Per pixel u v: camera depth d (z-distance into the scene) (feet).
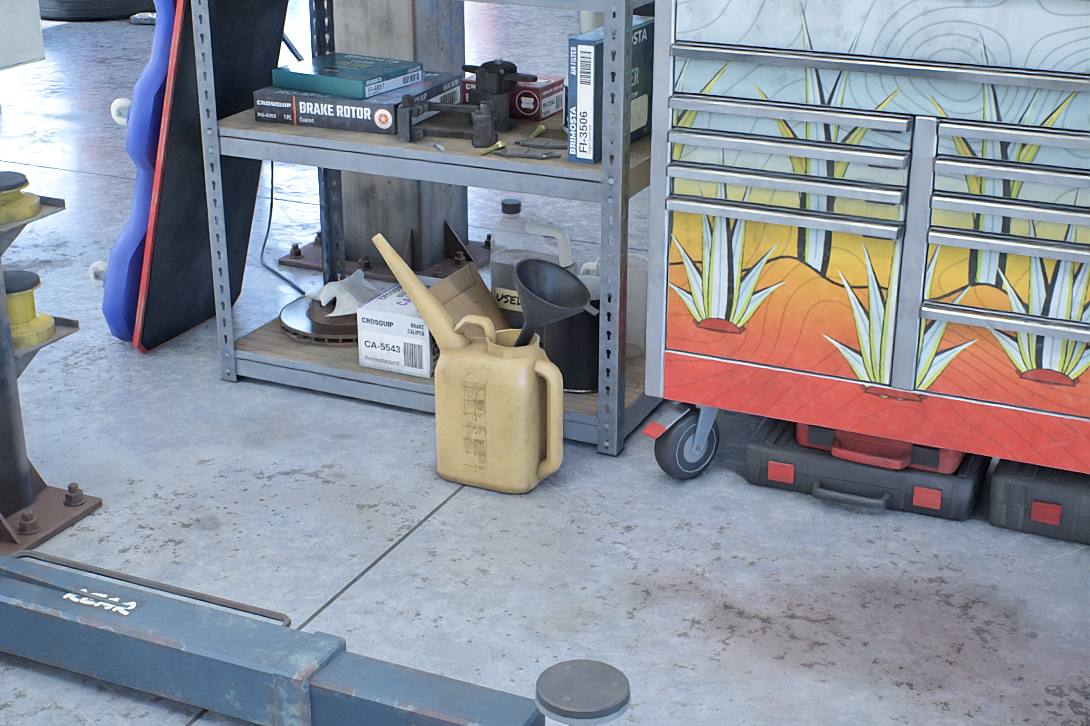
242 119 10.843
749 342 9.224
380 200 13.375
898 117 8.385
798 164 8.733
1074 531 9.031
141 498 9.604
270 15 11.494
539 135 10.417
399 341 10.738
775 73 8.615
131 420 10.686
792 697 7.633
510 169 9.789
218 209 10.847
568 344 10.384
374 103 10.398
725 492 9.680
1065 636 8.145
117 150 17.518
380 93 10.643
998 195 8.323
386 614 8.347
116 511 9.445
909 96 8.348
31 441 10.372
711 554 8.953
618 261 9.668
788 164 8.758
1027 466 9.216
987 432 8.789
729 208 8.907
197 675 7.313
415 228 13.320
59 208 9.230
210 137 10.670
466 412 9.562
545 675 6.688
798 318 9.042
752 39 8.606
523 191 9.802
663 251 9.257
